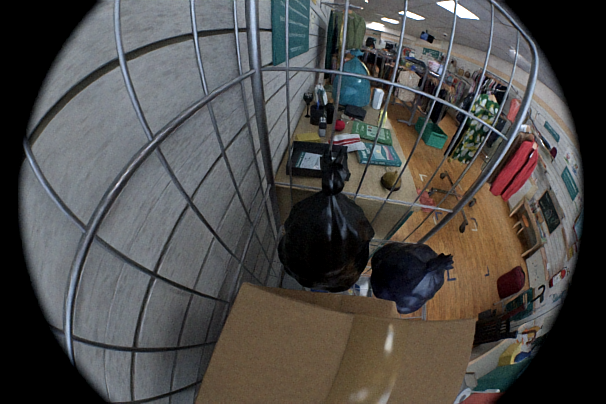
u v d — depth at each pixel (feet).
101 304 0.198
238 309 0.348
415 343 0.273
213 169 0.855
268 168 1.422
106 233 0.277
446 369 0.187
